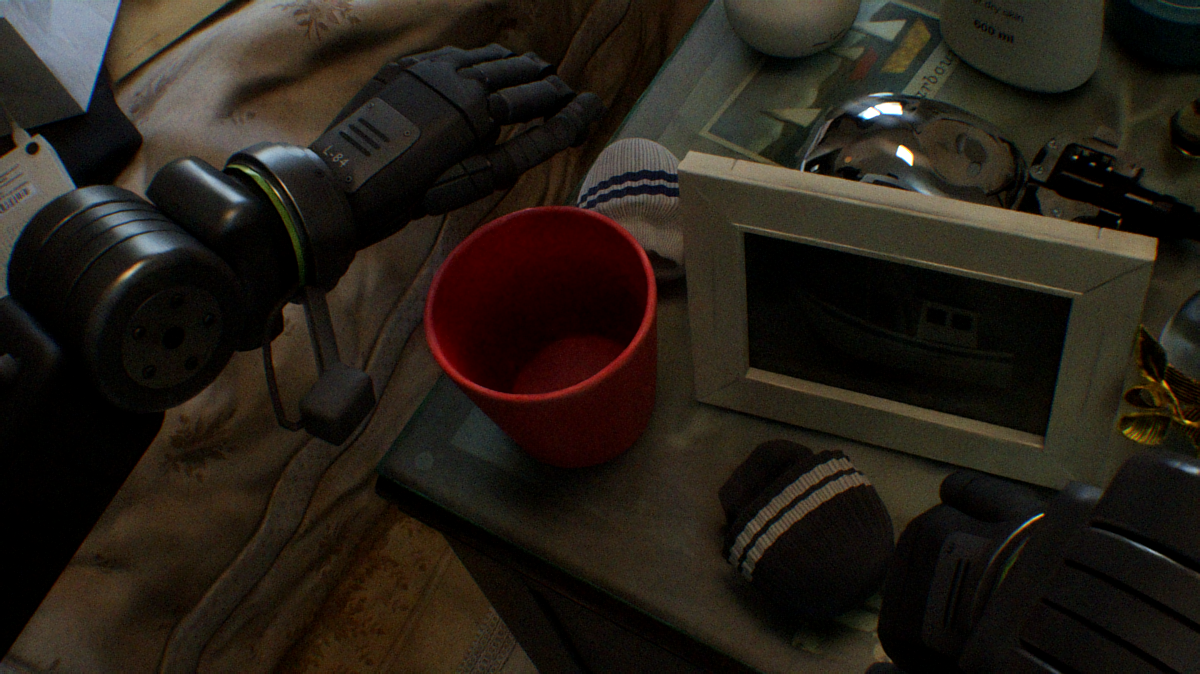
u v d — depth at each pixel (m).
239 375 1.207
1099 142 0.685
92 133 1.216
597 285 0.665
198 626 1.273
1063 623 0.251
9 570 0.474
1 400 0.454
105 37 1.286
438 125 0.540
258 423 1.248
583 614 0.738
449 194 0.546
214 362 0.495
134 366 0.467
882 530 0.577
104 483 0.491
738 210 0.571
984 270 0.538
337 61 1.258
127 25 1.353
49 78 1.191
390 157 0.533
